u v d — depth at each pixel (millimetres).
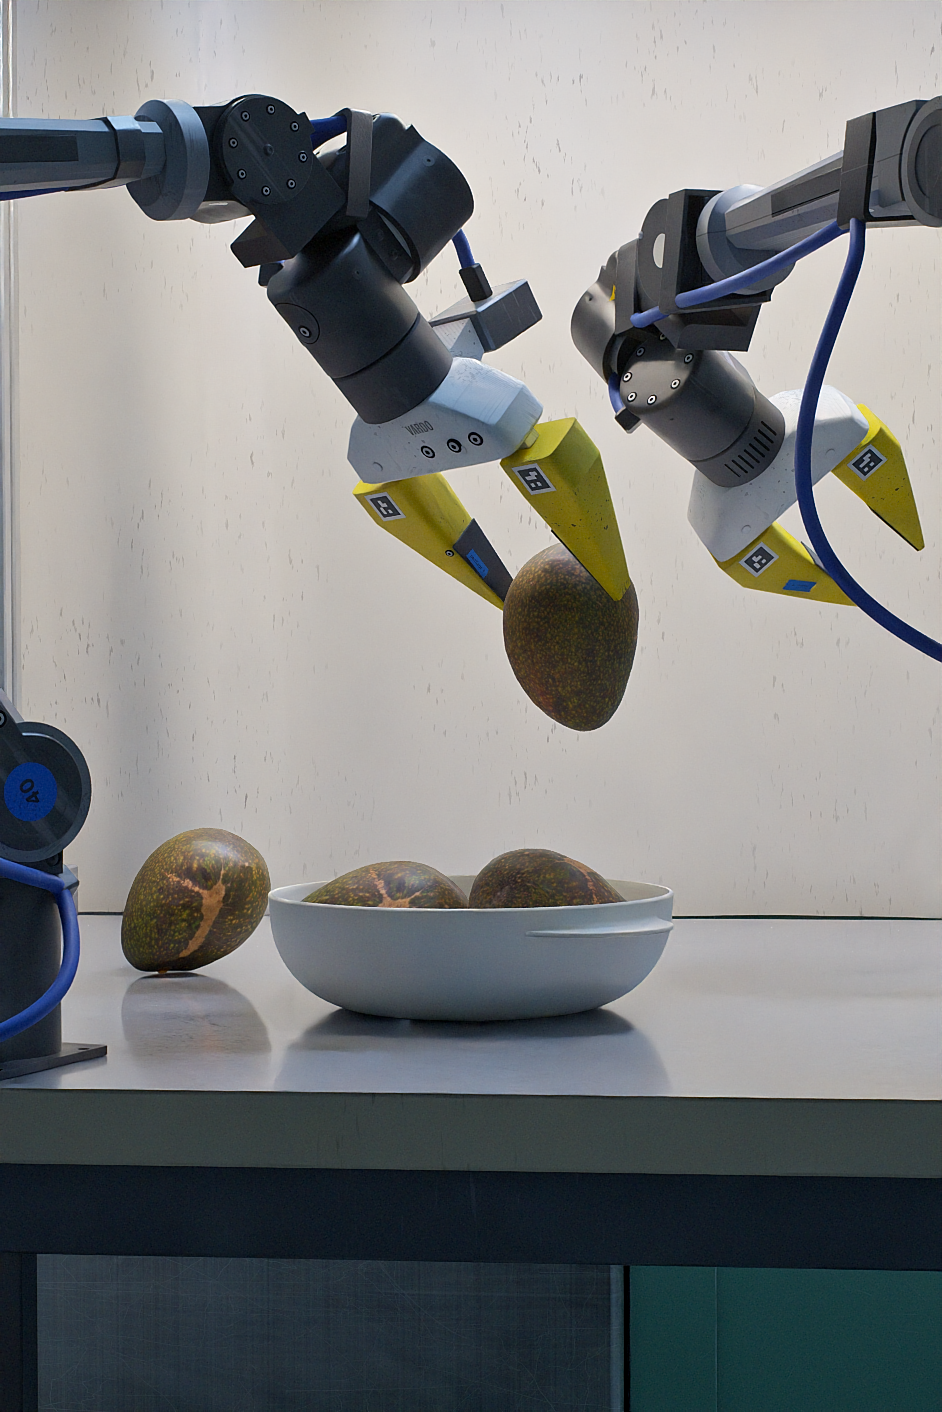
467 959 1380
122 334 2007
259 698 2002
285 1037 1366
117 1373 2271
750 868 1982
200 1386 2269
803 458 1282
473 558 1496
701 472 1606
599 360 1591
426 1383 2262
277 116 1345
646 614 1980
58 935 1288
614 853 1978
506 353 1975
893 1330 2296
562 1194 1197
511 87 1976
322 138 1379
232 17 2001
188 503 1994
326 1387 2265
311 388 2003
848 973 1624
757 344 1972
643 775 1980
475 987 1387
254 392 2003
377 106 1983
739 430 1569
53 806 1264
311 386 2003
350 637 1999
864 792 1965
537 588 1461
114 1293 2270
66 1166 1221
